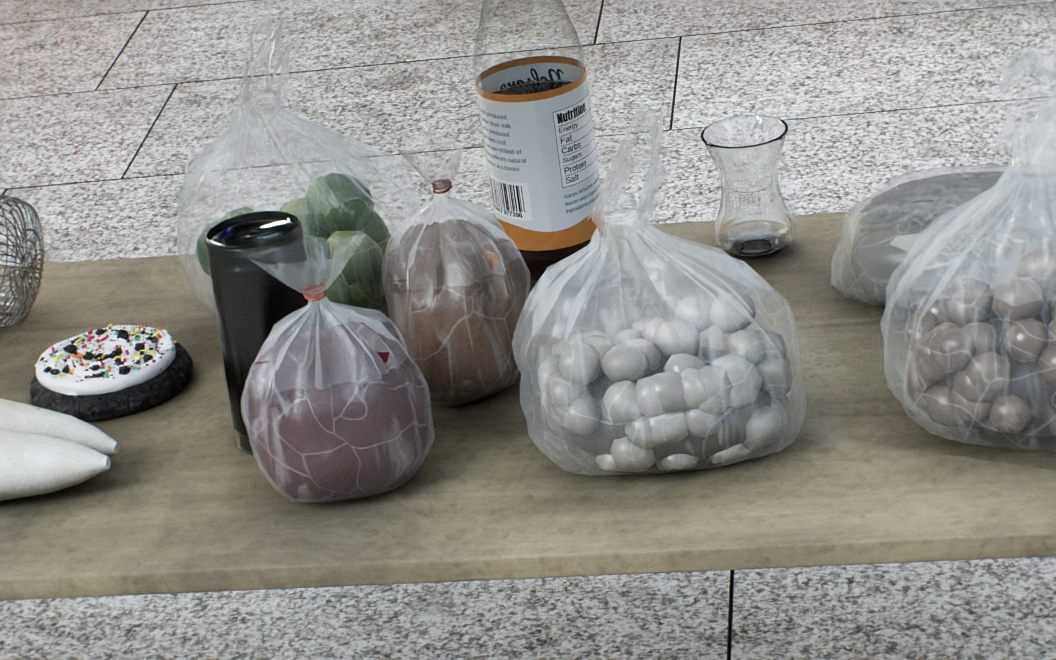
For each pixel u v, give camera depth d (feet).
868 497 5.050
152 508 5.378
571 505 5.168
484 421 5.541
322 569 5.088
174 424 5.714
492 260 5.505
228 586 5.133
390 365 5.202
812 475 5.155
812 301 5.866
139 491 5.452
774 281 5.986
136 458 5.590
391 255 5.581
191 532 5.265
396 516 5.218
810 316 5.799
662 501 5.137
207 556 5.168
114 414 5.764
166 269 6.497
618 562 4.996
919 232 5.674
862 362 5.566
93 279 6.498
